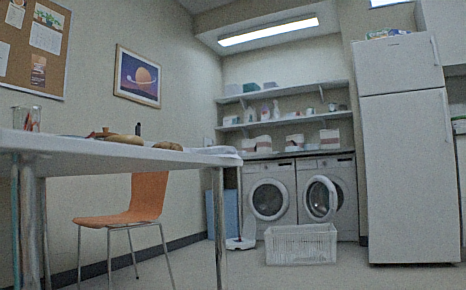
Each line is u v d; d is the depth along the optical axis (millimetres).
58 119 1709
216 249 956
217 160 859
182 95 3066
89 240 1842
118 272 1962
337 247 2455
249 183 3088
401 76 1778
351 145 3194
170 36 2924
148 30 2598
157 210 1656
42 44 1598
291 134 3519
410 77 1751
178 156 683
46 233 1460
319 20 3074
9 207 1372
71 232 1720
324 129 3256
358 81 1906
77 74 1860
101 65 2066
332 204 2409
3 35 1372
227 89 3658
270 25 3121
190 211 3022
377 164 1815
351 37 2556
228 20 3165
